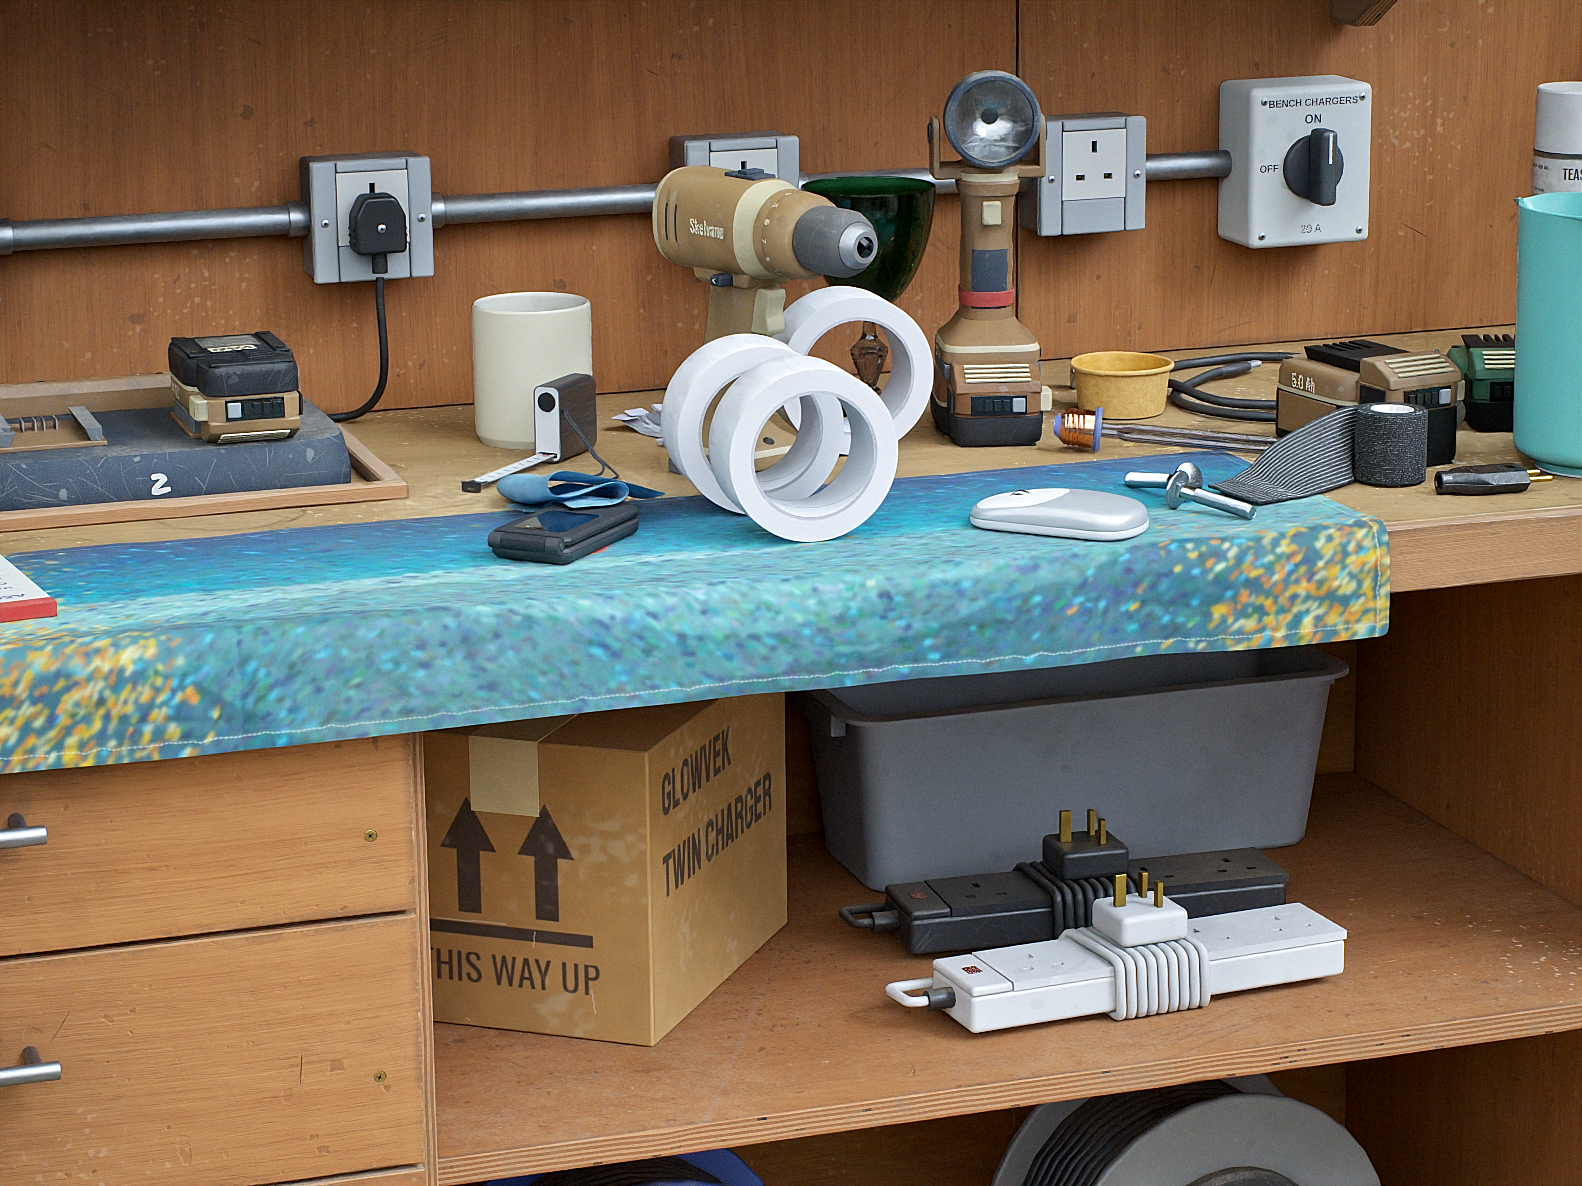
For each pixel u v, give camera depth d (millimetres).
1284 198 2940
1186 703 2886
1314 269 3031
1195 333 3011
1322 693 2922
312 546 2414
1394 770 3081
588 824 2542
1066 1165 2823
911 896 2734
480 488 2552
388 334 2807
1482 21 3029
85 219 2695
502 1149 2401
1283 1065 2563
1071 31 2922
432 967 2606
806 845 2977
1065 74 2928
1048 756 2863
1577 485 2546
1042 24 2913
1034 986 2572
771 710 2736
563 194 2797
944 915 2711
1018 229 2945
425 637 2246
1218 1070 2548
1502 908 2818
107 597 2299
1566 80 3064
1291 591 2414
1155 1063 2532
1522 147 3064
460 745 2560
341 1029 2314
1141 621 2389
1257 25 2969
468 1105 2472
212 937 2279
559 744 2538
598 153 2826
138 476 2501
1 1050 2250
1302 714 2921
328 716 2233
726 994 2662
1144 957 2600
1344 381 2608
